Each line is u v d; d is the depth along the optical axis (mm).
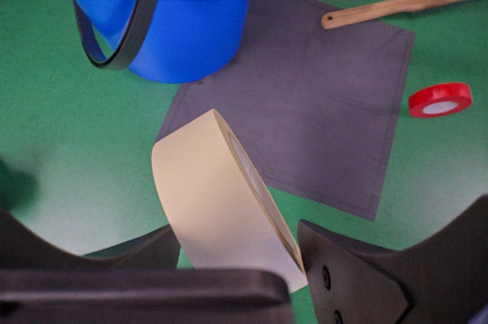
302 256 144
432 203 422
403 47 482
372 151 435
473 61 484
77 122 422
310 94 452
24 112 421
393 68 471
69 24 459
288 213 407
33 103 425
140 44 265
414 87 466
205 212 128
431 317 54
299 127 438
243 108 440
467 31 498
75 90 433
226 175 130
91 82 438
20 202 391
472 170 438
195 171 135
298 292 384
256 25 477
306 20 484
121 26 319
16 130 414
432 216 418
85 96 432
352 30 484
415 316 59
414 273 59
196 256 128
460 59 484
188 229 129
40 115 421
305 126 439
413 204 420
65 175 403
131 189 403
